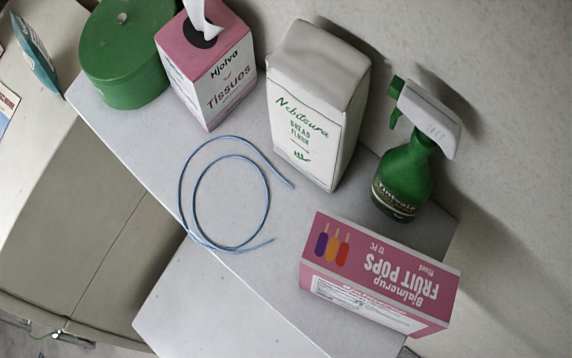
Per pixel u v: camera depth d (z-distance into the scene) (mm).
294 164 603
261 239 579
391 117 439
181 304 1507
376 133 584
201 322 1484
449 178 530
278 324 1482
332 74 433
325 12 469
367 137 609
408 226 581
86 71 582
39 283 921
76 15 947
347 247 440
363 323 537
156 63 606
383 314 474
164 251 1616
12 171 790
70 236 990
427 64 413
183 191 604
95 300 1255
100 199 1061
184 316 1491
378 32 433
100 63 585
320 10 472
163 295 1518
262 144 628
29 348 2193
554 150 346
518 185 428
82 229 1033
